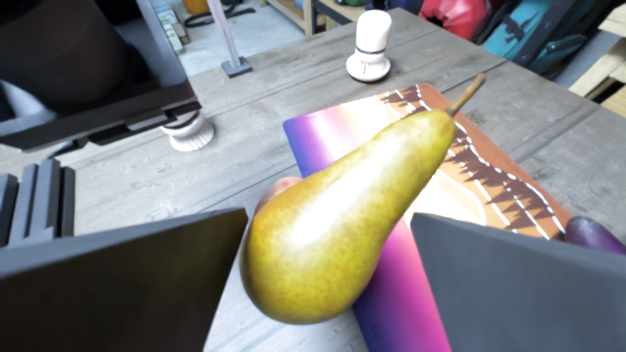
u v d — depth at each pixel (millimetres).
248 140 416
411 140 97
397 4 959
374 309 259
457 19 788
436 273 85
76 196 362
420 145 96
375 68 482
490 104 447
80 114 122
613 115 418
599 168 355
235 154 399
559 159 368
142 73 140
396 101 458
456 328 72
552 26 542
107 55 113
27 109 128
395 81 499
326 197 97
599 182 342
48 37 86
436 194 338
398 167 95
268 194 269
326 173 106
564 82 904
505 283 53
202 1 2377
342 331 250
